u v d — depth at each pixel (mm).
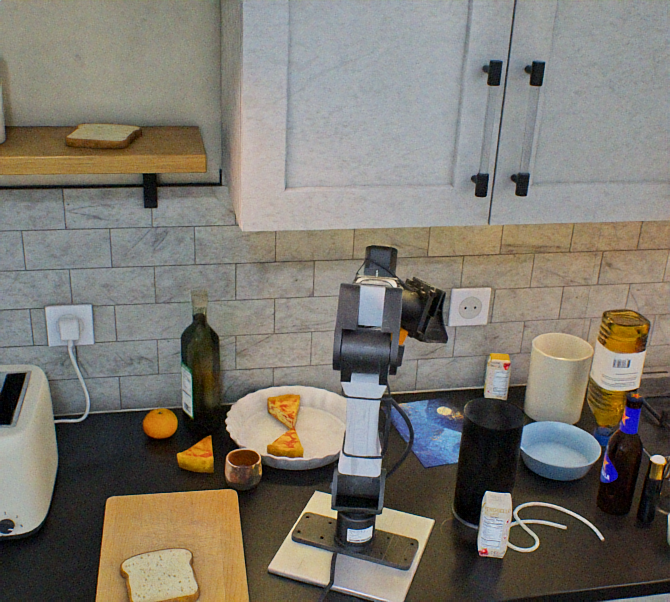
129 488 1576
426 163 1359
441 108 1327
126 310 1720
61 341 1709
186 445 1706
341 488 1400
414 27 1269
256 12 1211
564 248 1859
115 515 1475
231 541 1429
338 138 1314
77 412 1789
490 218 1412
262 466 1655
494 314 1891
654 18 1336
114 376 1774
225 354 1802
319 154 1319
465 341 1904
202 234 1687
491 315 1893
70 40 1506
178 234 1678
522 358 1952
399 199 1366
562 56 1332
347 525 1407
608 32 1331
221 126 1609
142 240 1668
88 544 1437
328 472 1647
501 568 1430
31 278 1655
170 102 1582
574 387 1792
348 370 1252
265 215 1334
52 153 1397
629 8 1322
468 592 1377
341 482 1392
